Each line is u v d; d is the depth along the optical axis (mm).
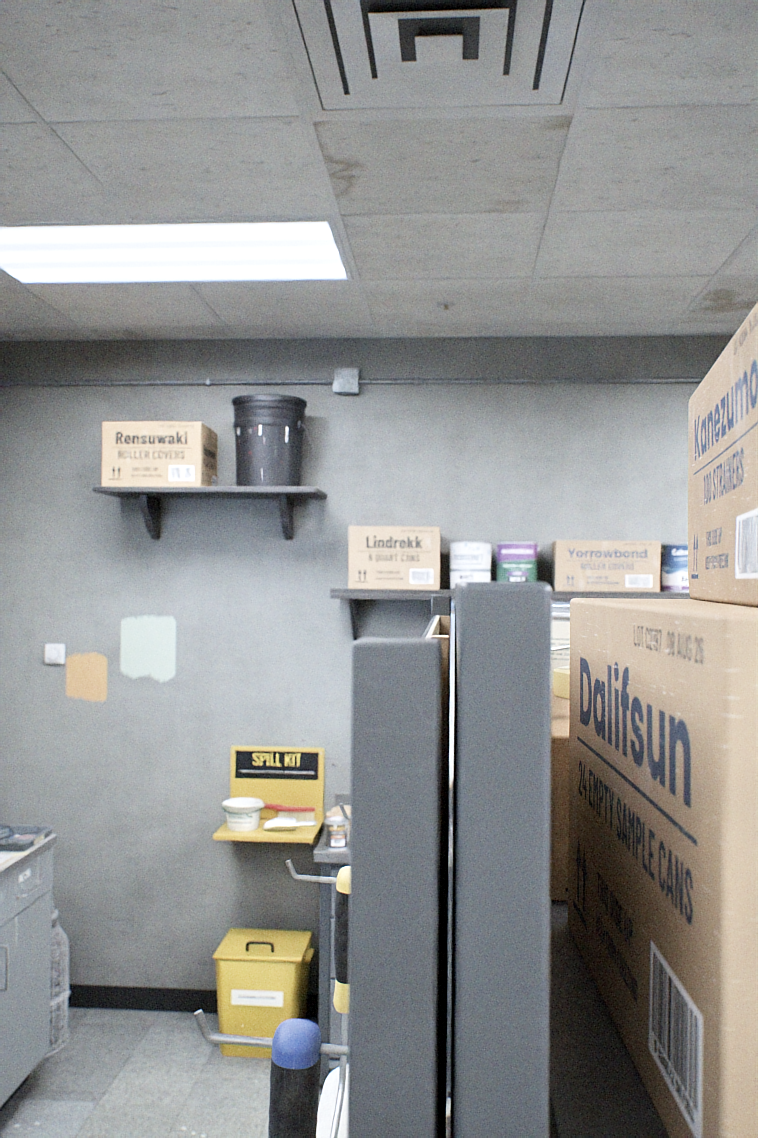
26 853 3435
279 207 2795
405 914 324
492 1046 319
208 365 4304
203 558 4292
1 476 4365
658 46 1938
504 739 320
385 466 4240
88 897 4306
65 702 4327
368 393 4251
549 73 2043
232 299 3713
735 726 347
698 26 1868
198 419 4304
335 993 858
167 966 4275
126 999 4282
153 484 3984
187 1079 3691
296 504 4266
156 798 4291
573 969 593
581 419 4183
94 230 2990
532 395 4199
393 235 3012
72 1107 3488
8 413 4367
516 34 1900
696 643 379
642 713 466
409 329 4132
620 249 3115
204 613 4288
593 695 585
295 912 4238
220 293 3637
